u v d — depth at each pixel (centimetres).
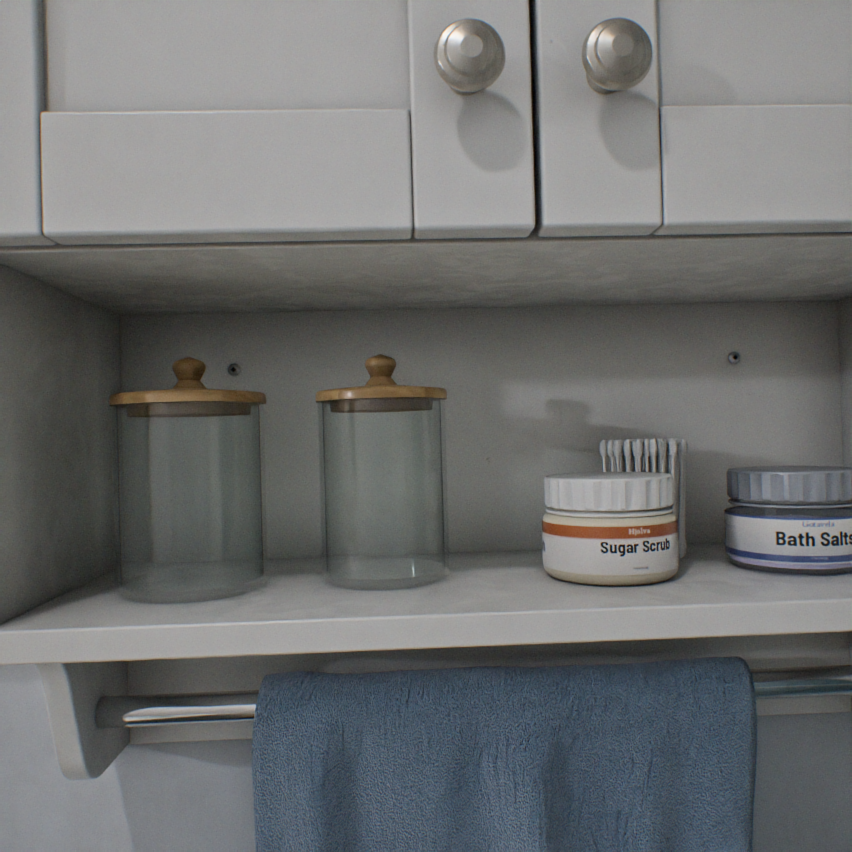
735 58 35.1
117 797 53.4
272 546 53.5
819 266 43.1
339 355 53.8
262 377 53.6
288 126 33.5
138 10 33.9
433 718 47.4
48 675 43.4
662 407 54.8
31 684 53.2
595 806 47.8
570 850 47.2
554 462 54.4
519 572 45.6
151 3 34.0
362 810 47.8
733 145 34.3
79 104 33.8
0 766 53.1
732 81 35.1
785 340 55.2
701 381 54.9
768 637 54.9
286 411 53.6
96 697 47.5
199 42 34.0
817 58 35.3
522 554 52.2
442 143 33.8
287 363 53.7
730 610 36.2
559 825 46.9
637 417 54.7
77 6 33.8
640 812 47.3
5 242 33.9
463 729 47.5
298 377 53.7
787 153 34.4
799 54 35.2
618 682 48.1
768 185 34.4
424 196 33.7
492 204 33.8
